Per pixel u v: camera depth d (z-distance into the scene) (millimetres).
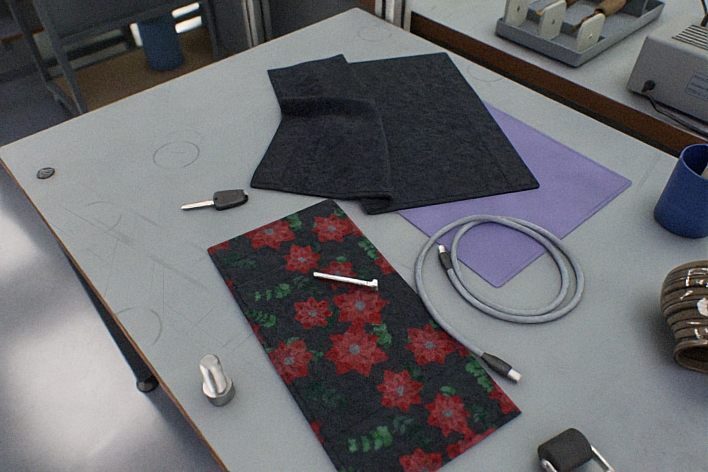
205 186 823
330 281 688
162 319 654
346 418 563
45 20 1735
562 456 506
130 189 819
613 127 1020
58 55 1818
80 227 763
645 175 836
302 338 630
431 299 673
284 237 742
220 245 733
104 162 864
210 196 807
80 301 1622
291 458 538
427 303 654
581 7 1174
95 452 1308
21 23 2051
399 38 1149
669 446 545
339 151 861
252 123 936
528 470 529
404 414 565
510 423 562
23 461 1294
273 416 569
